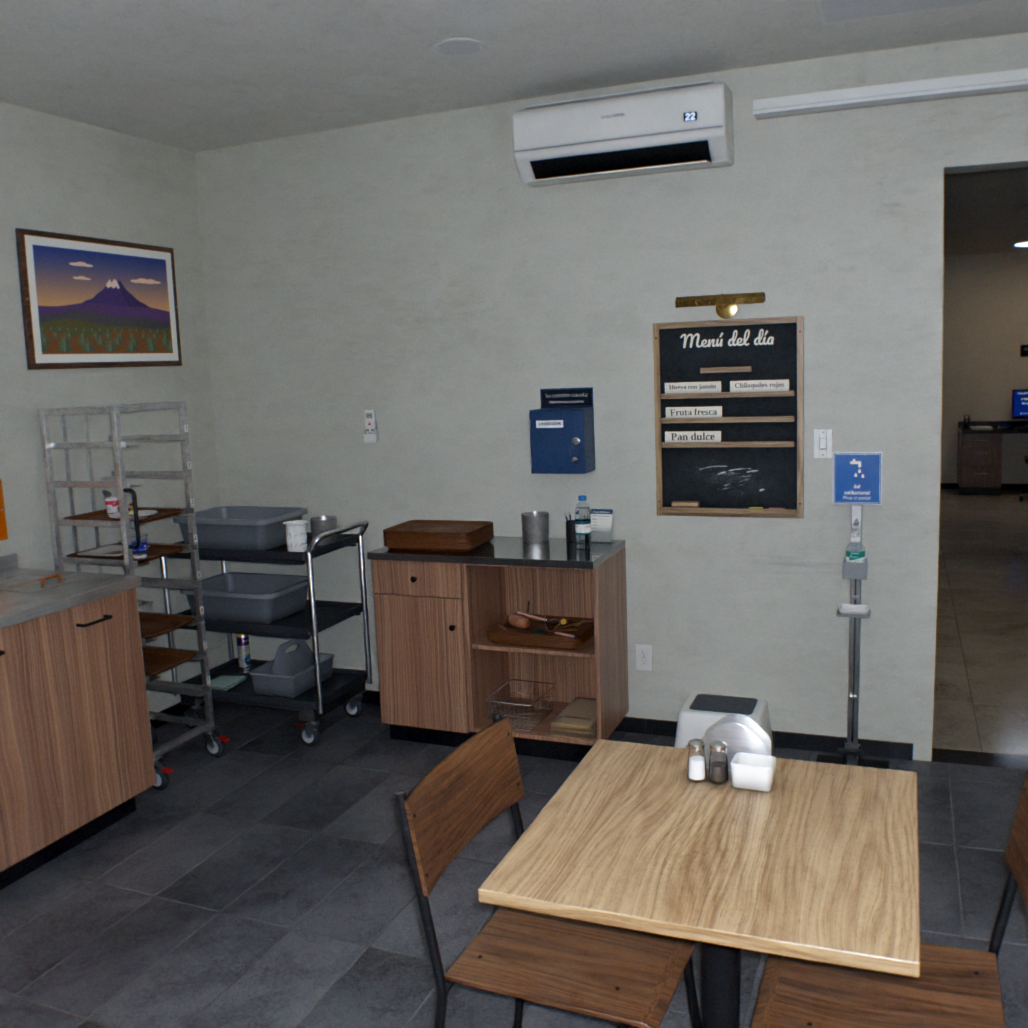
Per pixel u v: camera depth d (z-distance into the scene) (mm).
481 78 3711
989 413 11122
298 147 4472
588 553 3870
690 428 3960
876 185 3568
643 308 3973
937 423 3611
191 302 4708
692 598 4074
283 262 4593
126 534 3666
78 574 3586
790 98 3545
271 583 4631
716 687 4091
